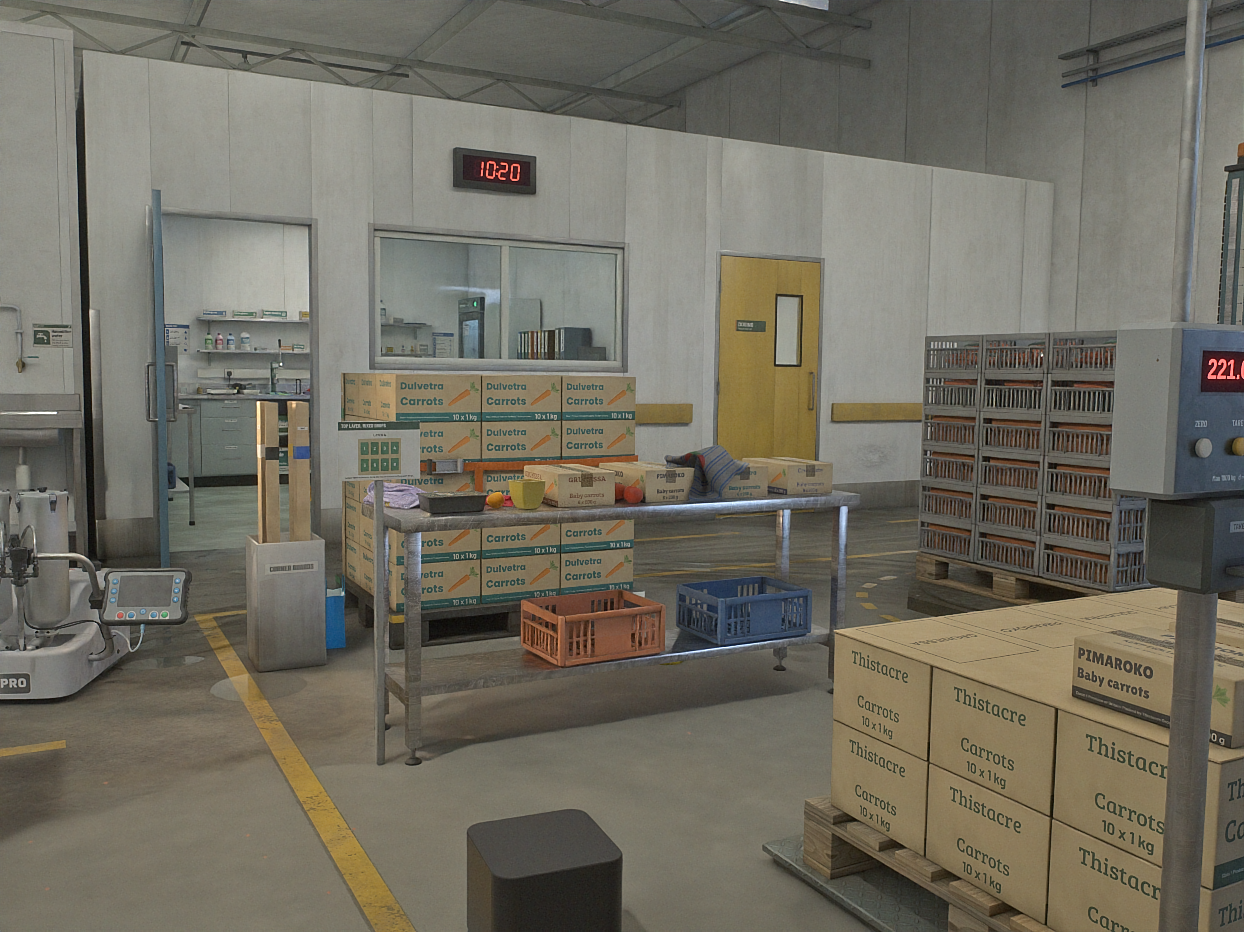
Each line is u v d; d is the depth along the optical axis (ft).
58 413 20.275
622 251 26.200
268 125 22.021
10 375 20.194
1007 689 6.417
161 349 18.531
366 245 23.168
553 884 6.498
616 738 11.188
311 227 22.592
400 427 10.164
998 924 6.403
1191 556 4.411
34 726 11.332
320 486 23.100
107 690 12.619
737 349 27.937
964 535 17.758
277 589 13.440
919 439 31.224
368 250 23.189
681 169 26.727
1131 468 4.443
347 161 22.835
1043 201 32.864
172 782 9.855
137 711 11.866
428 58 47.680
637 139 26.077
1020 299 32.731
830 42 39.356
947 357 18.025
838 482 29.914
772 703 12.442
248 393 34.287
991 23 35.034
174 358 25.309
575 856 6.694
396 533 14.599
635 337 26.488
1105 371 15.302
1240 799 5.359
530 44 45.446
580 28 43.242
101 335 20.870
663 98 51.677
